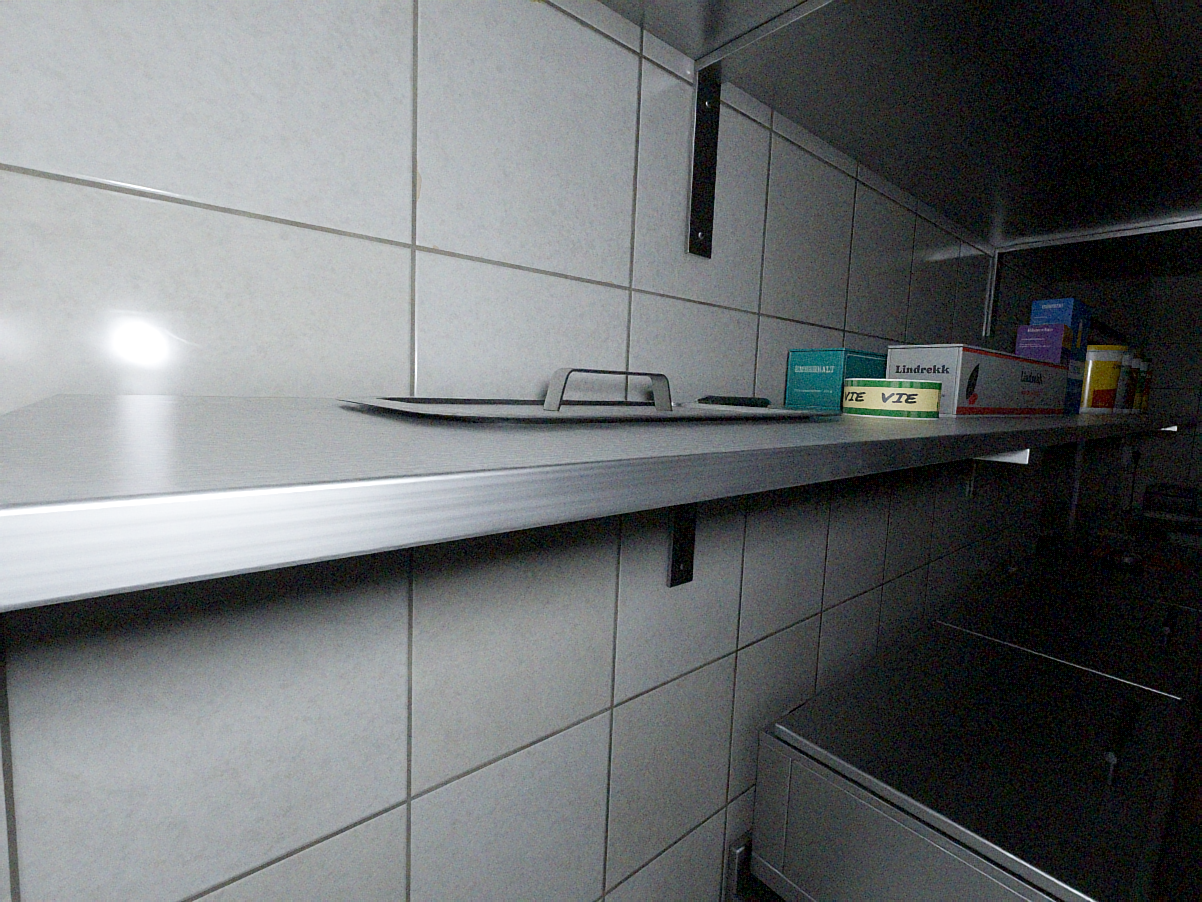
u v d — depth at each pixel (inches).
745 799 28.62
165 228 11.63
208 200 12.04
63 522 2.45
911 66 20.76
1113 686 31.33
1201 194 31.96
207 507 2.79
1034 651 35.41
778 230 25.60
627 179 19.52
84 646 11.45
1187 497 86.34
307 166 13.18
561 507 4.23
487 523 3.83
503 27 16.00
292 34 12.73
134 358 11.52
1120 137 25.58
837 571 32.71
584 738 20.85
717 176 22.54
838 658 33.93
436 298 15.52
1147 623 40.66
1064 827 20.75
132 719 12.08
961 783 22.90
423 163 14.92
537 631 18.93
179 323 11.93
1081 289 65.79
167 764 12.57
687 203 21.43
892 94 22.73
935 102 23.21
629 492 4.68
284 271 13.09
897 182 32.04
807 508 29.76
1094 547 70.31
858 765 23.75
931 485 41.01
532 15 16.56
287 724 14.11
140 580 2.65
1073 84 21.49
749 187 23.93
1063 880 18.44
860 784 23.62
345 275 13.95
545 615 19.09
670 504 5.04
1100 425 18.25
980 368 18.84
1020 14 17.73
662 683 23.45
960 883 20.58
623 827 22.75
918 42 19.34
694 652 24.65
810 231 27.32
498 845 18.76
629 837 23.06
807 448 6.48
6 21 9.94
